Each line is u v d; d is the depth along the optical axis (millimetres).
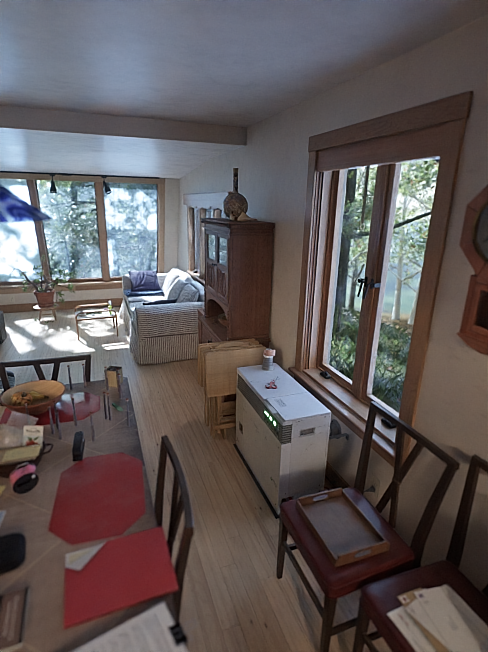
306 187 2625
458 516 1540
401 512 2016
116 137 3242
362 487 1951
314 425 2253
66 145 3790
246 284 3177
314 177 2496
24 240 6119
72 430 1868
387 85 1853
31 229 6063
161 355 4537
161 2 1335
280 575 1968
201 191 5113
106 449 1732
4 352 4795
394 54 1749
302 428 2229
